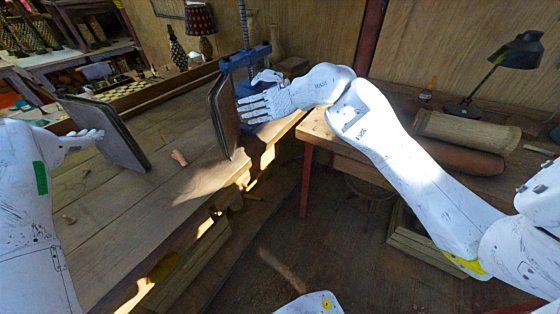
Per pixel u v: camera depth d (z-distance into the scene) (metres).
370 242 1.282
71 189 0.628
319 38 1.185
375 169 0.815
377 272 1.157
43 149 0.315
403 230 1.131
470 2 0.804
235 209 1.220
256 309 1.042
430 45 0.940
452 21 0.859
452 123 0.663
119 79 1.341
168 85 1.140
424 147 0.686
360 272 1.158
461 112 0.897
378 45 1.048
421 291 1.087
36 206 0.220
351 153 0.796
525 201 0.148
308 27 1.182
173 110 0.970
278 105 0.495
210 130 0.844
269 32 1.332
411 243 1.161
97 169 0.689
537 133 0.774
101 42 2.287
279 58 1.227
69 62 1.944
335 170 1.722
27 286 0.191
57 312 0.201
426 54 0.967
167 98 1.041
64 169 0.693
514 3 0.751
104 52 2.131
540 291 0.205
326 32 1.146
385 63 1.078
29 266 0.197
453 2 0.827
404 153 0.343
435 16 0.877
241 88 0.812
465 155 0.643
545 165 0.172
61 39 2.215
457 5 0.826
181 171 0.675
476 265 0.298
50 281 0.206
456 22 0.855
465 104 0.949
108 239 0.509
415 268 1.169
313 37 1.200
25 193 0.213
